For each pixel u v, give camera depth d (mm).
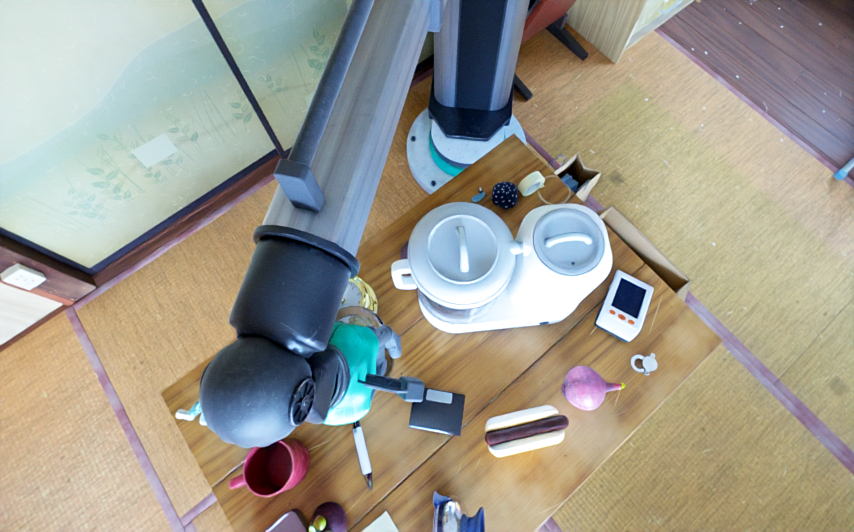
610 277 913
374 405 830
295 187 298
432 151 1729
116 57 1174
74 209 1420
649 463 1427
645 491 1399
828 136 1846
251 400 278
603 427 813
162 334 1589
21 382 1536
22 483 1426
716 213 1731
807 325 1575
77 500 1407
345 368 391
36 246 1427
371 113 359
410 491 779
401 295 904
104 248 1615
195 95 1404
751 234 1699
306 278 309
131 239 1667
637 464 1427
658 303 892
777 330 1570
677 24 2068
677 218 1726
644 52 2013
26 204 1306
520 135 1809
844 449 1433
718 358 1539
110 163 1385
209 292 1643
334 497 778
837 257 1662
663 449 1441
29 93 1105
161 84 1306
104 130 1296
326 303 318
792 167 1798
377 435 812
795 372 1519
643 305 868
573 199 976
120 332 1593
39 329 1600
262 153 1784
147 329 1596
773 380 1510
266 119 1617
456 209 693
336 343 414
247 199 1776
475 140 1690
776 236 1695
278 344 308
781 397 1490
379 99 363
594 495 1397
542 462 793
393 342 523
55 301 1569
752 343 1555
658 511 1379
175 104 1382
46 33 1038
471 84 1604
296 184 293
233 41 1316
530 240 675
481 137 1677
